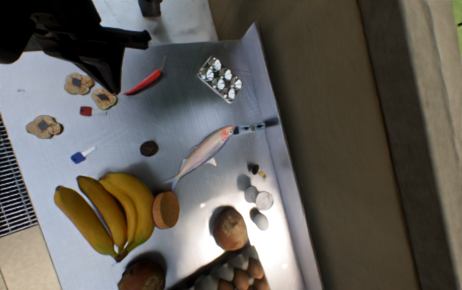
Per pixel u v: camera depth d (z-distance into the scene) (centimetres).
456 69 28.1
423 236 27.3
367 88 29.8
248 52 50.6
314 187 47.3
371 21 26.0
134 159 39.8
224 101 49.1
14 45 13.3
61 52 19.5
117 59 24.0
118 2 46.3
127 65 40.2
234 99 50.3
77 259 35.1
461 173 26.9
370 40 26.7
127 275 35.4
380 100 27.7
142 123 40.8
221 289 41.7
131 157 39.6
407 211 28.4
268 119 50.5
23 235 93.6
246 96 51.9
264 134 53.7
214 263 45.7
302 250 52.8
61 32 17.2
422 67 23.7
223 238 41.8
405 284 32.8
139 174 40.1
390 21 24.1
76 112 36.2
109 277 36.9
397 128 26.6
